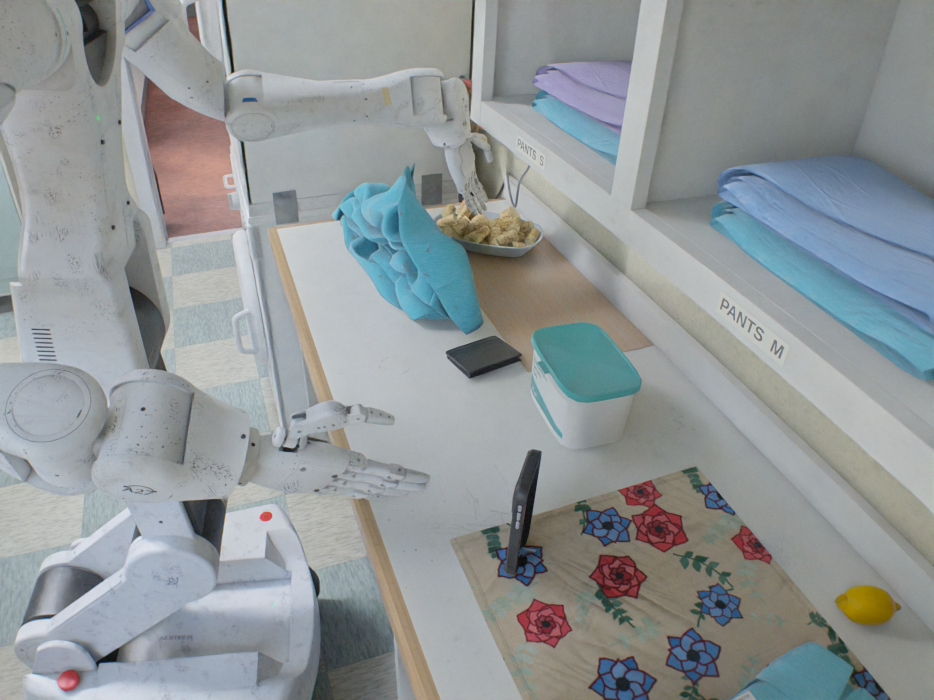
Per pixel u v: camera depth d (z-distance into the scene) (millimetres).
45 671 1157
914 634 732
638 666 703
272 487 619
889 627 741
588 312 1280
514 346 1180
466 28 1605
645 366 1149
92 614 1114
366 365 1122
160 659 1206
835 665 673
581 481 927
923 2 622
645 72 595
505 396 1070
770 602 770
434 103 1154
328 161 1676
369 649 1640
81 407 499
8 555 1791
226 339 2690
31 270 732
